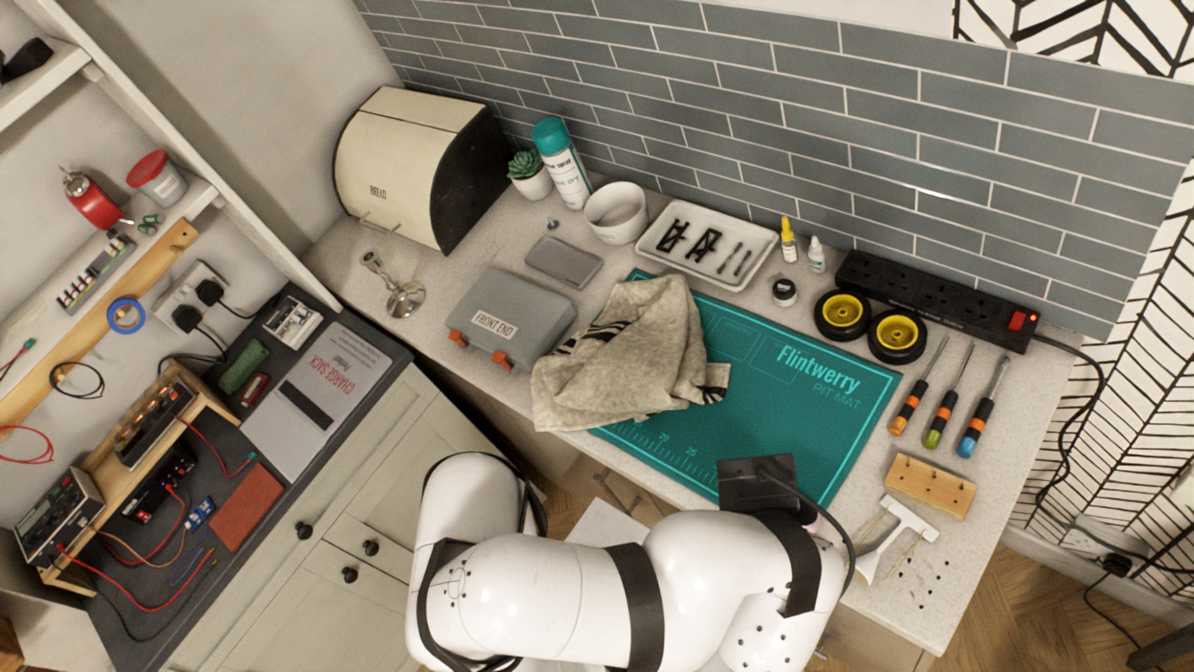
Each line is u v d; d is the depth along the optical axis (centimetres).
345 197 156.1
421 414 146.6
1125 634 140.7
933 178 88.8
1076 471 119.8
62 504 116.9
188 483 131.4
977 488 86.1
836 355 103.3
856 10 76.2
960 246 95.4
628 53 106.8
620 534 96.6
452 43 135.7
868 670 133.4
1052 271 87.6
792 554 48.6
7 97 89.9
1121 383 95.2
